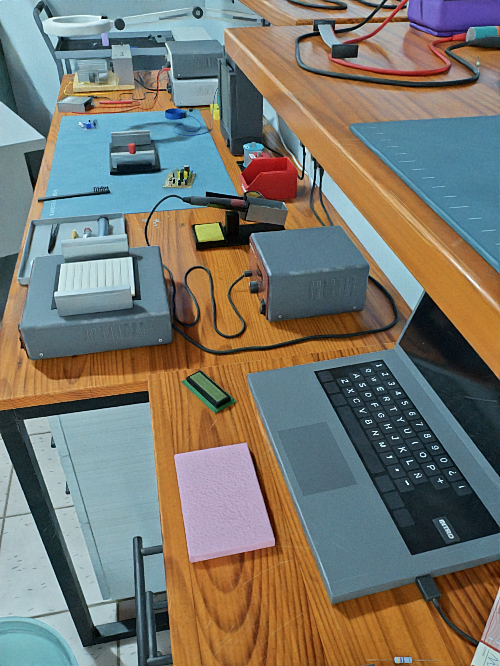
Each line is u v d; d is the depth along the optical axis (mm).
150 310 857
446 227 212
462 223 207
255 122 1536
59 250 1144
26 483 921
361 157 271
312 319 959
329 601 544
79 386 824
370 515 602
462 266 190
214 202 1131
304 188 1407
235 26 2220
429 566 555
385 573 549
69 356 879
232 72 1476
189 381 784
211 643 513
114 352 887
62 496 1596
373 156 272
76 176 1460
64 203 1327
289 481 637
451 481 637
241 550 581
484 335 179
